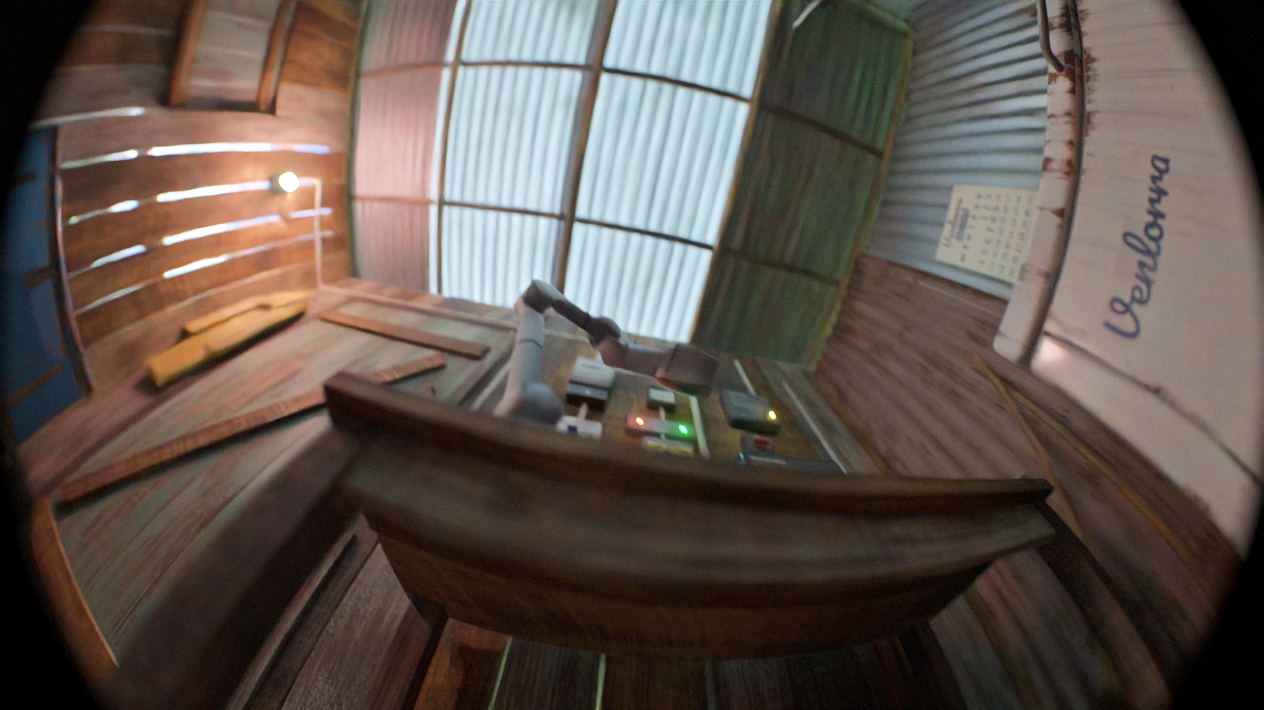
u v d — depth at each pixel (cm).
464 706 29.5
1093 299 14.8
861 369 138.7
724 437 104.7
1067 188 16.4
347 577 40.4
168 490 29.3
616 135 150.9
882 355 126.7
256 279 104.3
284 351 91.1
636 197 165.3
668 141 151.1
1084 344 15.9
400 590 42.8
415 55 127.1
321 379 85.5
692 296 189.3
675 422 107.7
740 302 189.8
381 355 108.0
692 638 37.0
